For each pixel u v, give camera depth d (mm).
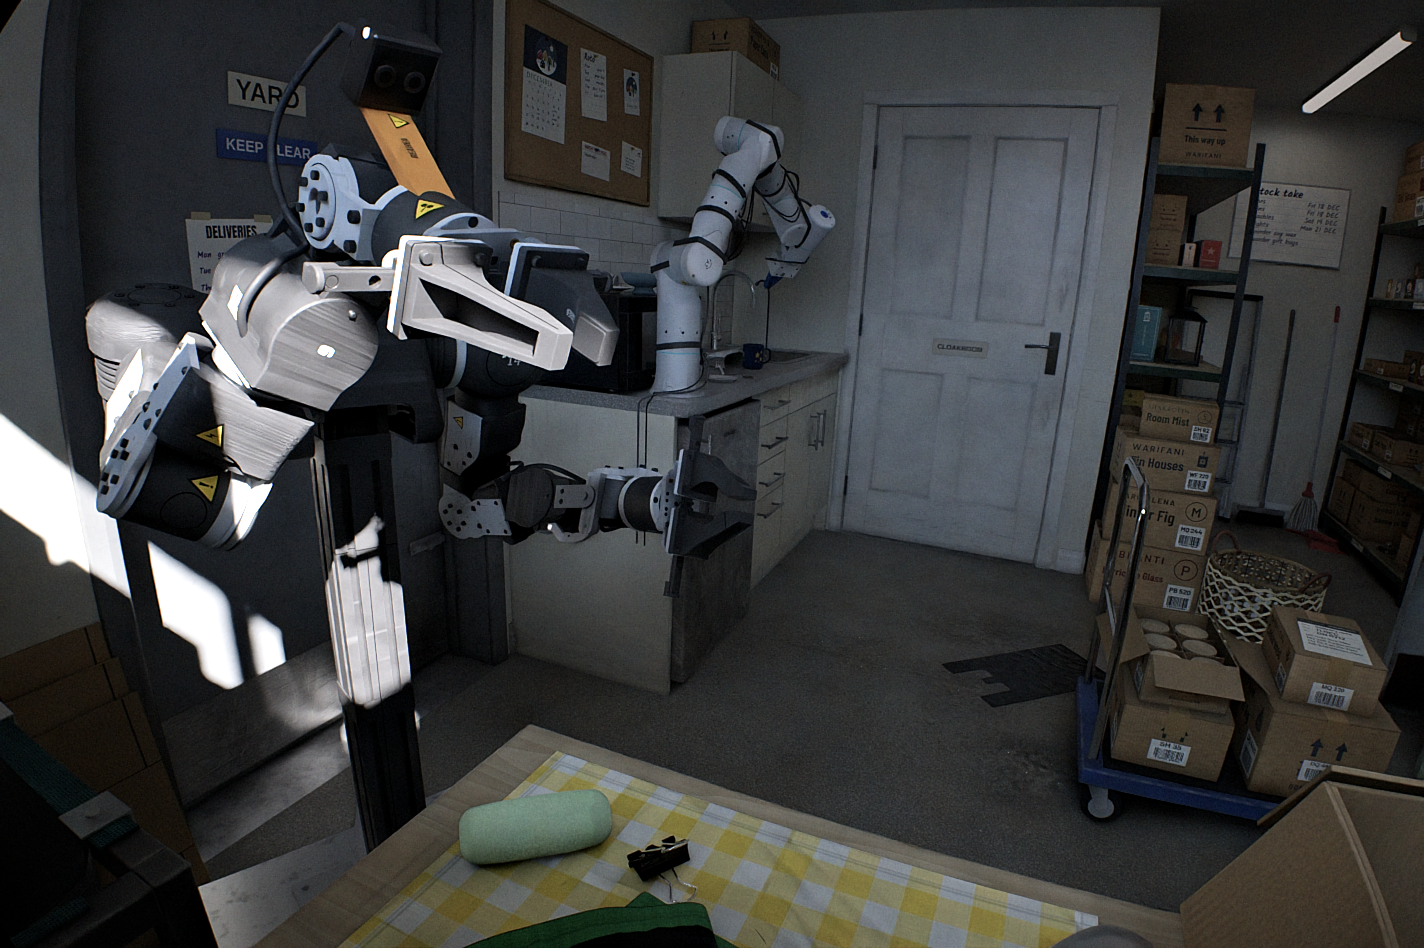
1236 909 293
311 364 405
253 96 1480
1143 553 2933
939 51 3067
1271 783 1576
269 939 357
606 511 747
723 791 508
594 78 2334
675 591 682
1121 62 2808
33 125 980
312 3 1559
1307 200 3868
